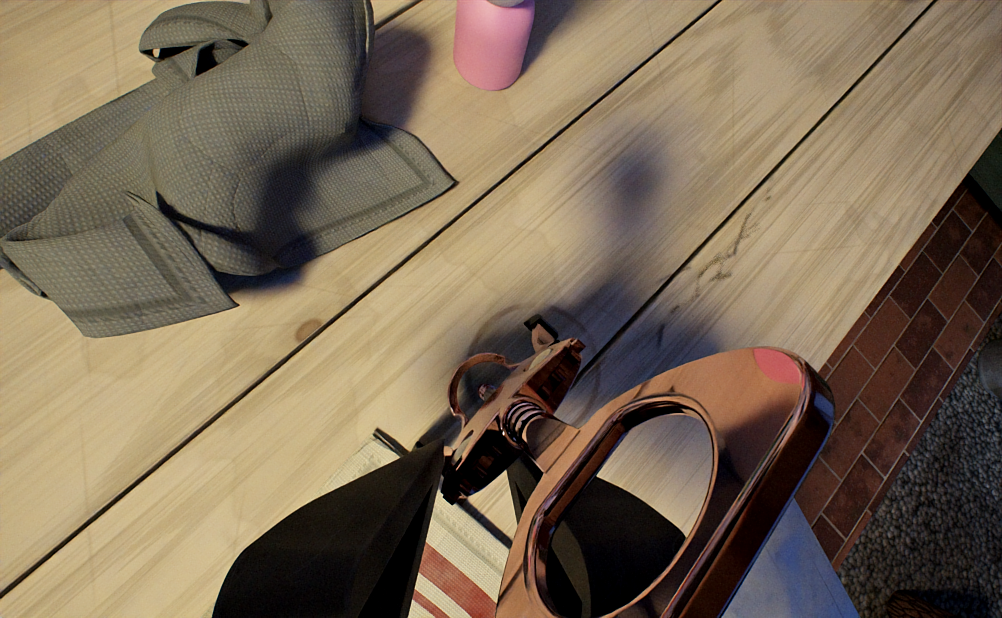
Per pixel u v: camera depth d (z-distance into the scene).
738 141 0.261
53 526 0.165
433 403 0.202
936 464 1.211
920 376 1.242
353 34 0.155
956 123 0.304
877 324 1.235
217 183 0.146
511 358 0.213
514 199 0.224
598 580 0.061
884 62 0.297
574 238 0.229
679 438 0.226
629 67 0.251
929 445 1.215
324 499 0.080
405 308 0.205
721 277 0.245
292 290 0.195
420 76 0.222
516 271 0.219
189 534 0.174
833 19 0.293
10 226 0.156
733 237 0.250
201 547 0.174
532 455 0.073
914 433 1.214
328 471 0.188
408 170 0.210
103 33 0.192
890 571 1.131
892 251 0.275
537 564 0.050
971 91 0.312
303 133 0.157
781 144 0.268
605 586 0.061
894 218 0.279
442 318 0.208
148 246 0.133
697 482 0.224
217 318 0.187
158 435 0.176
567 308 0.223
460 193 0.219
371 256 0.205
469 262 0.215
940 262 1.320
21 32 0.185
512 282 0.218
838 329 0.257
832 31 0.291
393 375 0.199
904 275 1.285
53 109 0.184
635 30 0.256
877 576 1.120
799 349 0.249
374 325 0.201
